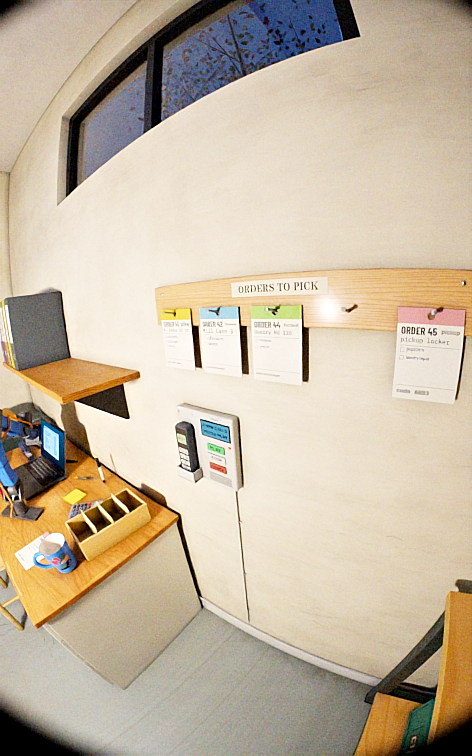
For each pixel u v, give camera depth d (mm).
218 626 966
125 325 805
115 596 647
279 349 504
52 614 453
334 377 482
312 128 382
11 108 822
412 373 381
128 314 784
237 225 516
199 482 785
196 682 687
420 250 352
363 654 596
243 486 682
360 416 470
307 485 569
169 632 857
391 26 235
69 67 716
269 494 638
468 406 357
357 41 278
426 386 372
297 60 345
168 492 910
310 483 563
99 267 829
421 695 475
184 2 414
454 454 382
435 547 423
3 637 670
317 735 443
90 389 672
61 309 1059
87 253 861
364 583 539
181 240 604
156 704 572
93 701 528
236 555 791
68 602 501
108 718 473
